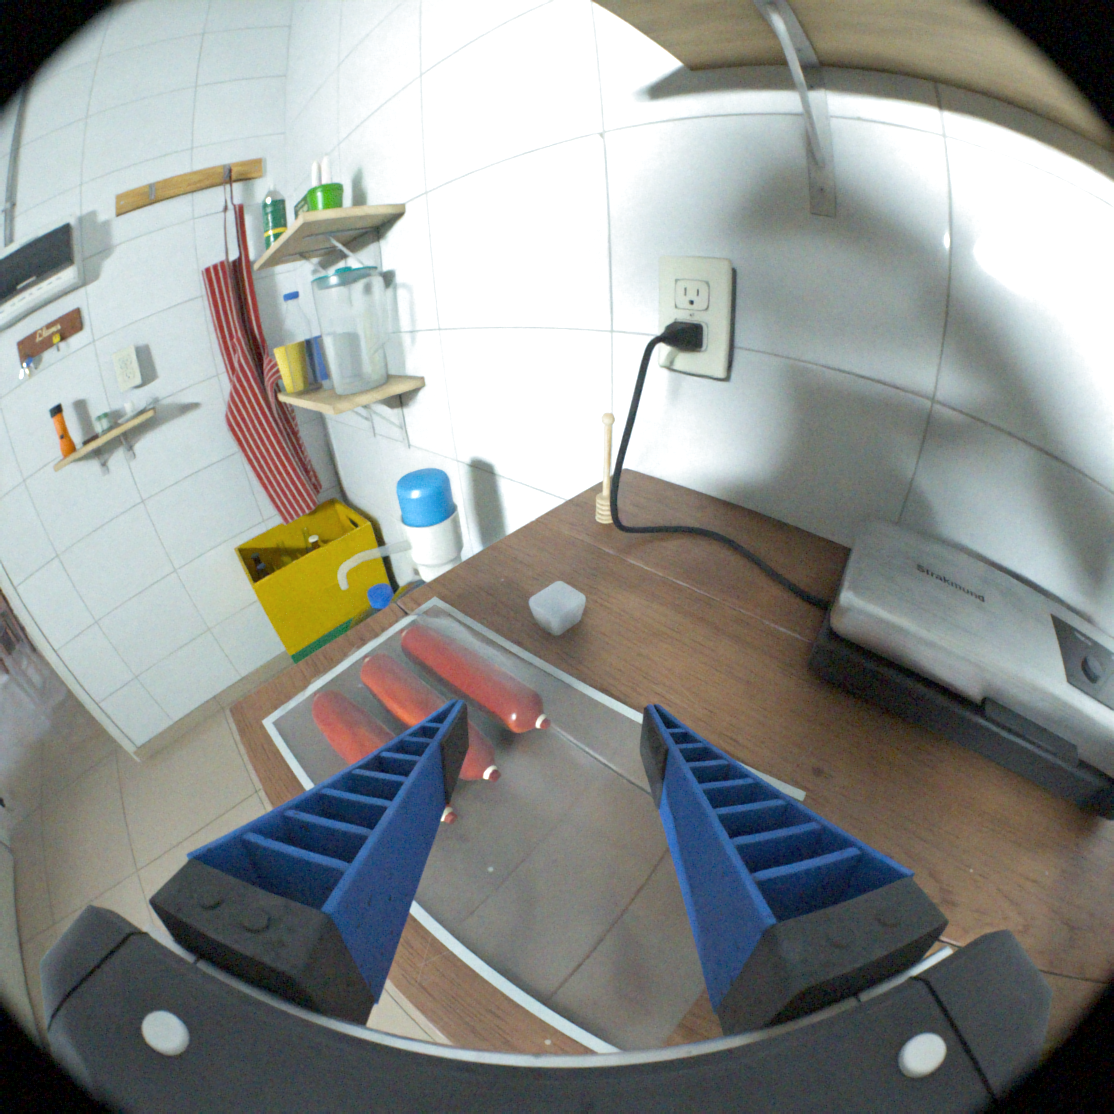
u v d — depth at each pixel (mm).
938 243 177
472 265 535
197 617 1110
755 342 350
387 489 1096
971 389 219
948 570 216
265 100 539
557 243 432
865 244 226
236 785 1001
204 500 1029
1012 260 131
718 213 299
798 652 273
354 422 1067
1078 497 162
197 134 468
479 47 290
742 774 82
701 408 428
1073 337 116
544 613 326
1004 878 94
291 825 59
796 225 259
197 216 637
